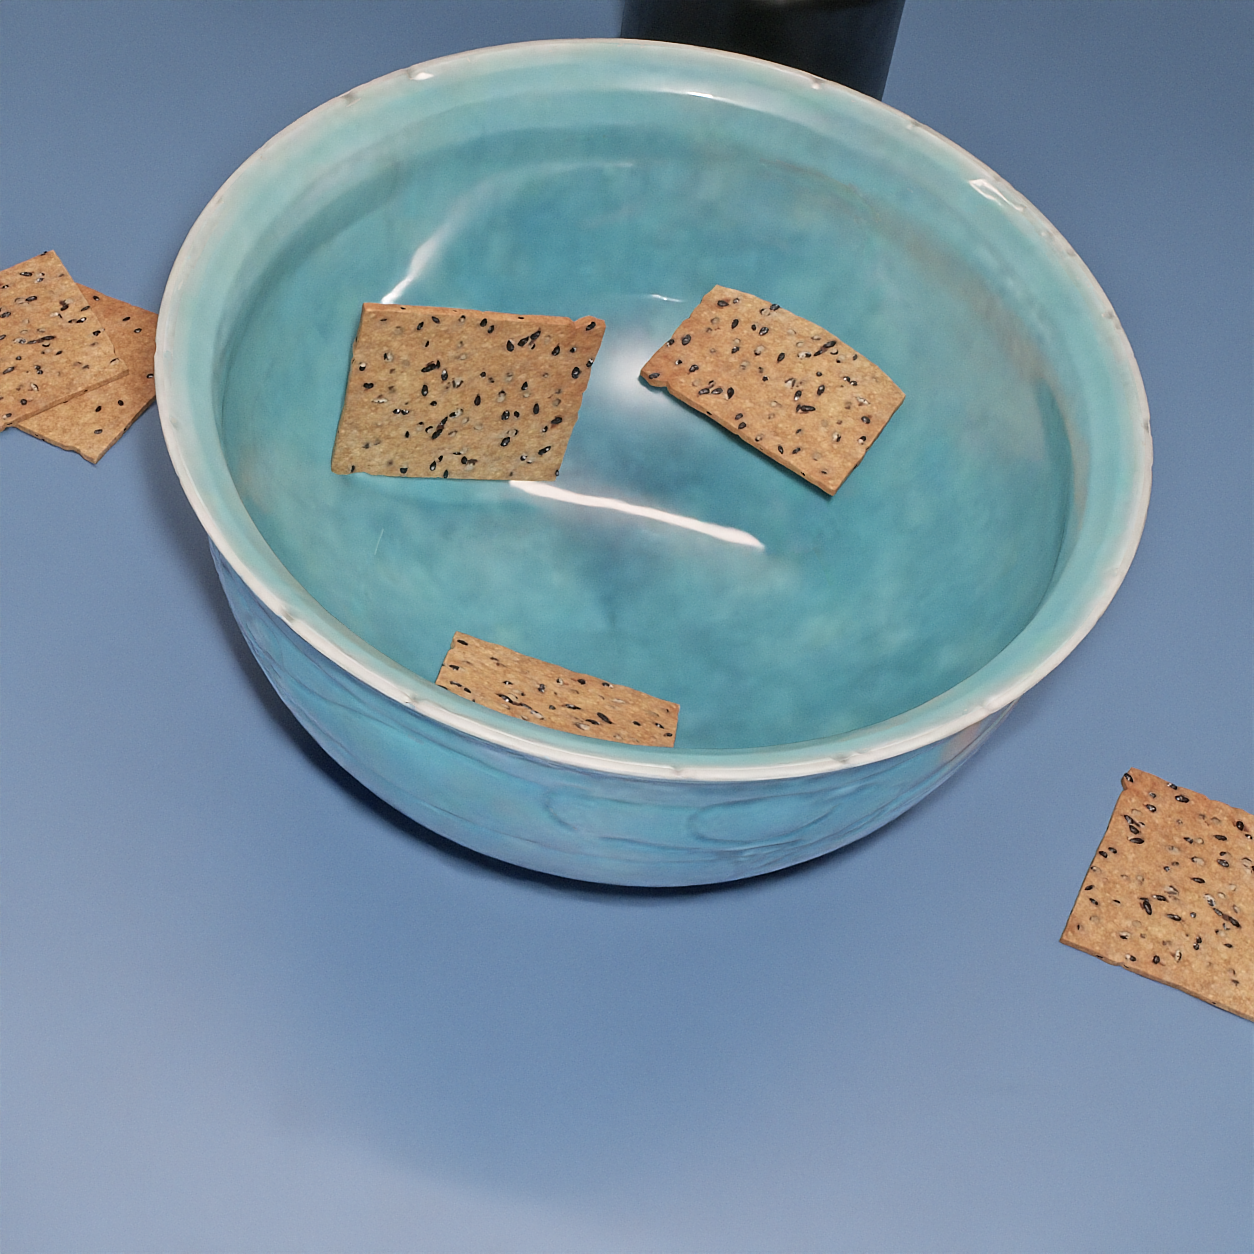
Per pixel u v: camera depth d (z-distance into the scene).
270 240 0.362
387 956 0.384
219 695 0.420
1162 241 0.508
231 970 0.382
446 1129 0.362
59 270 0.491
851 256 0.393
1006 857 0.396
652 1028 0.374
